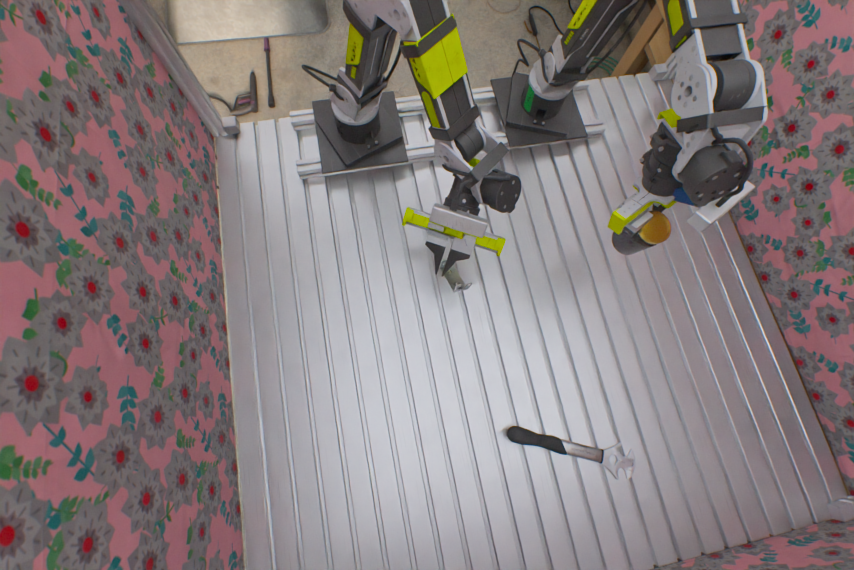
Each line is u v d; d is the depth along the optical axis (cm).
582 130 91.8
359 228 86.2
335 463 73.6
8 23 37.9
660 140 51.5
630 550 72.5
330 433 74.9
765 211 84.4
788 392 82.0
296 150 90.3
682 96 47.3
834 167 70.5
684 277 87.5
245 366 77.2
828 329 76.3
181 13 188.3
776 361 83.6
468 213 64.5
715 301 86.4
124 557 41.8
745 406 81.6
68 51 46.6
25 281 35.8
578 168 93.3
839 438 77.7
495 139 62.5
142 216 56.1
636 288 87.1
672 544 73.3
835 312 74.6
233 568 64.5
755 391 81.6
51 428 35.8
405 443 75.2
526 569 70.9
